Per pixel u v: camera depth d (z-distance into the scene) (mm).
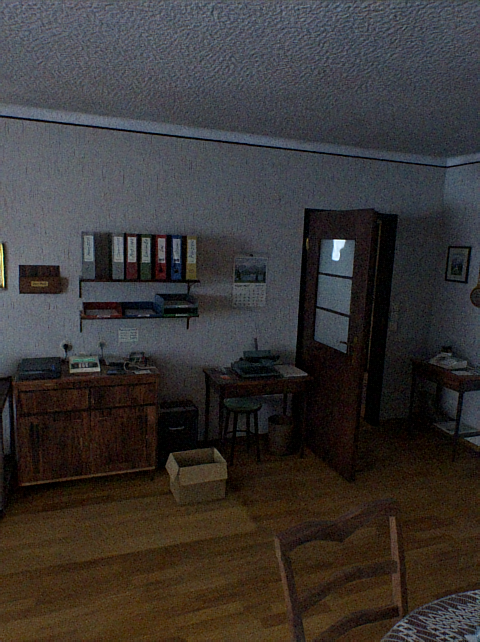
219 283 3906
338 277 3672
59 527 2900
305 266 4140
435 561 2725
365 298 3329
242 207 3863
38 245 3388
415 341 4719
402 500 3363
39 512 3046
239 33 1914
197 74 2414
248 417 3988
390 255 4427
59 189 3372
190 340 3904
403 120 3142
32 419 3112
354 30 1846
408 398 4814
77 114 3296
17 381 3040
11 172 3251
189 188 3688
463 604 1315
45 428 3154
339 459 3691
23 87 2751
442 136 3551
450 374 3963
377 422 4714
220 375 3778
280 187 3947
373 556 2747
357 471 3766
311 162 4004
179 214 3696
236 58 2180
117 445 3346
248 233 3919
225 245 3868
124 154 3482
